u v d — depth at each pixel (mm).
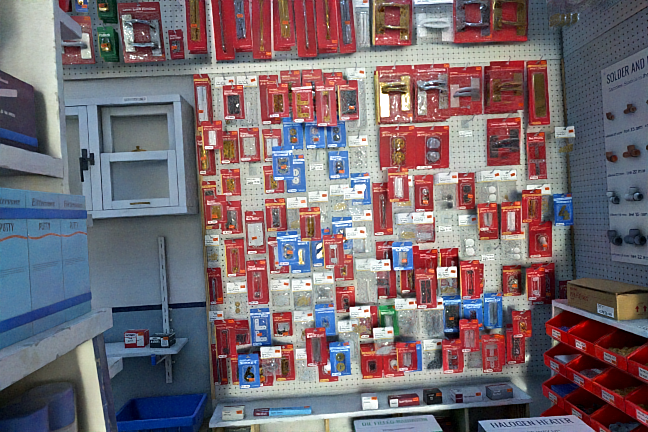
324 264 2019
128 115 1963
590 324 1806
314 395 2163
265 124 2156
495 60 2209
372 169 2179
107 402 700
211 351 2110
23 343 498
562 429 1544
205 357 2160
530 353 2213
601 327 1808
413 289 2133
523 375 2212
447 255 2158
